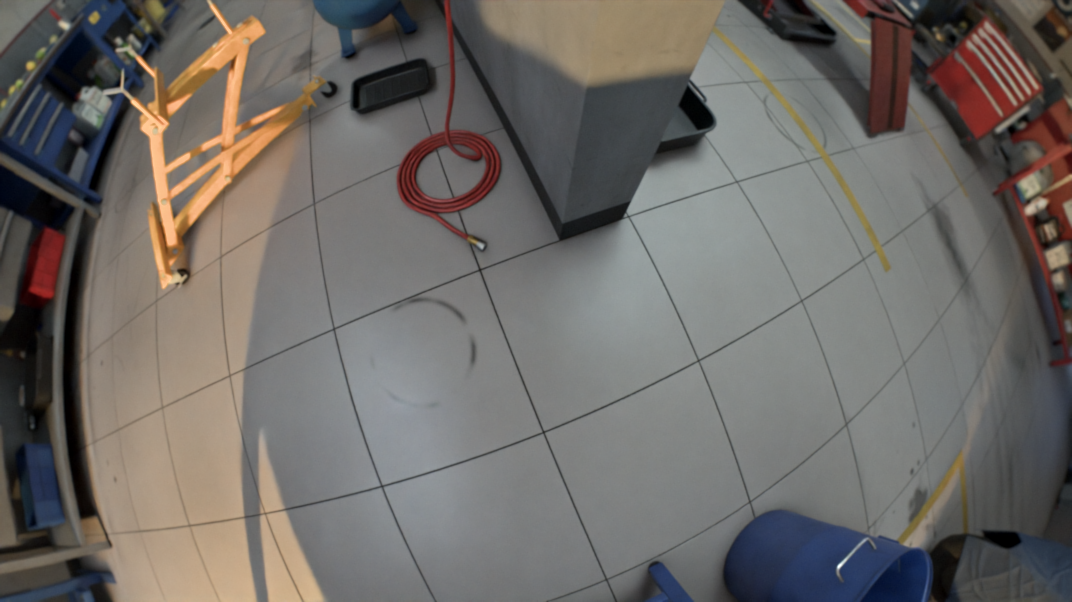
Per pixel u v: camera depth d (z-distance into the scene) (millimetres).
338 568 695
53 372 636
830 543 444
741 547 661
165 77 1366
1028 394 697
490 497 762
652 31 344
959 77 945
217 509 715
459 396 827
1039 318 821
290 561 690
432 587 692
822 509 710
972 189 1078
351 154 1024
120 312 887
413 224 947
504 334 868
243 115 1127
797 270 908
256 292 901
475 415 815
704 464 772
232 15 1510
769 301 882
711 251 922
